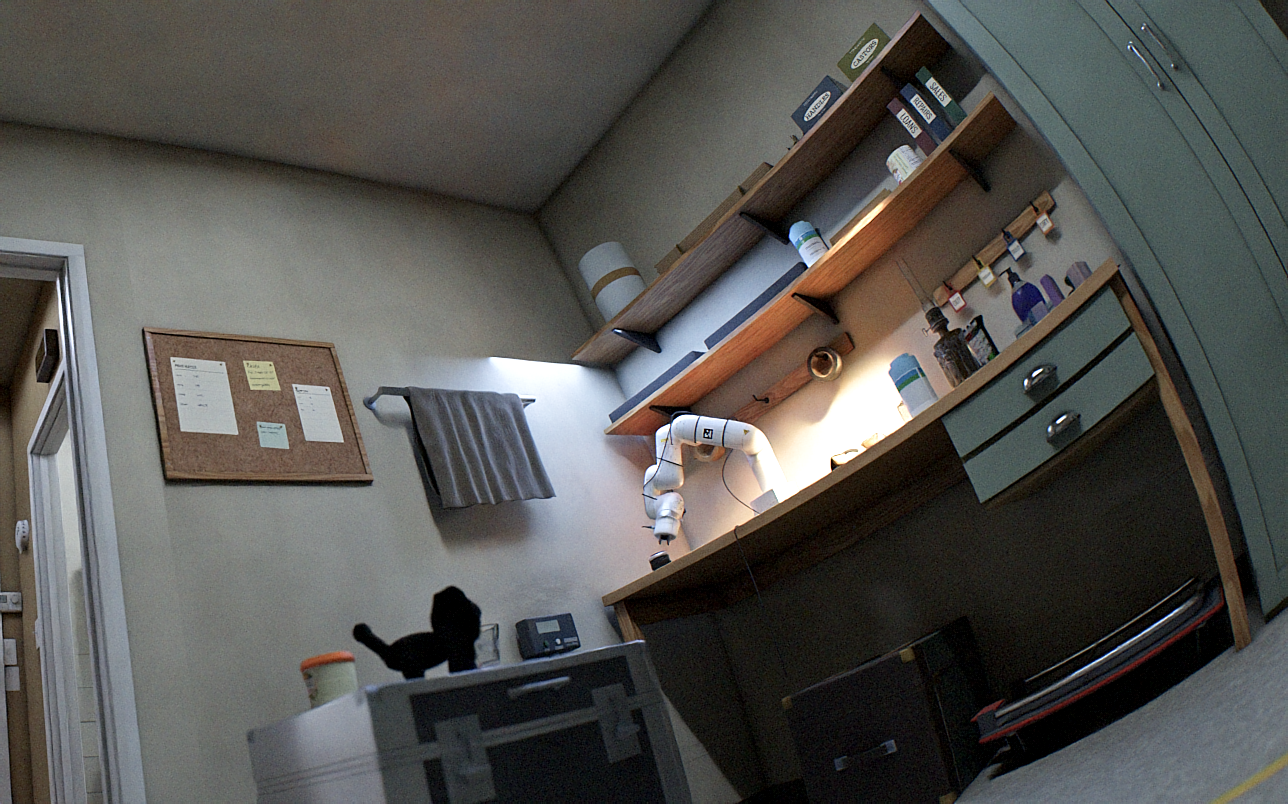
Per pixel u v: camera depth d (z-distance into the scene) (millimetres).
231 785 1602
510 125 2796
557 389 2620
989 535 1314
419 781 1105
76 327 2202
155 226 2531
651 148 2611
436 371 2495
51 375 3128
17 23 2323
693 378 2228
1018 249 1246
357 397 2337
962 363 1268
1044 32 871
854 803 1198
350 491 2132
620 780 1182
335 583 1956
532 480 2218
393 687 1189
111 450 2019
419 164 2958
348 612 1916
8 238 2323
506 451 2248
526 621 1946
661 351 2560
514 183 3075
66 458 3928
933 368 1539
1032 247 1218
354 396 2336
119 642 1722
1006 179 1286
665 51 2478
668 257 2294
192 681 1722
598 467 2455
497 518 2211
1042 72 898
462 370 2533
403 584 2002
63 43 2401
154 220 2546
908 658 1162
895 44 1436
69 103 2608
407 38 2448
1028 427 951
